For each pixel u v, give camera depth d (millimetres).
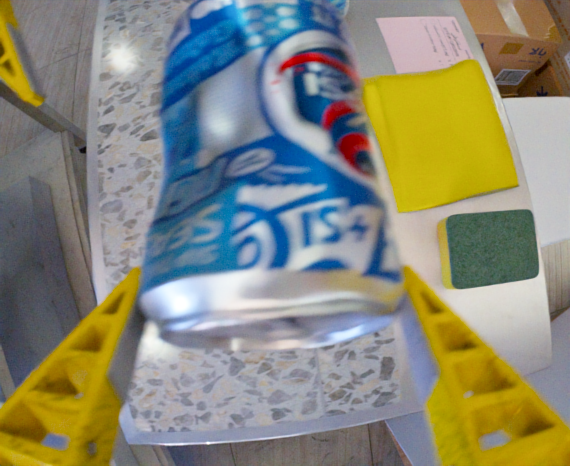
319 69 97
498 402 69
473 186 337
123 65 379
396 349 335
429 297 101
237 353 337
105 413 73
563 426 59
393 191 350
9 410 62
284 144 89
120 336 87
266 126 94
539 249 340
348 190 86
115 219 357
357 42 375
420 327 92
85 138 1063
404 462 919
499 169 330
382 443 1010
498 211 315
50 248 836
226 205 84
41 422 71
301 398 330
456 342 92
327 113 92
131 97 373
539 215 620
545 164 632
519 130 642
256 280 73
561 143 636
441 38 372
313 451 1015
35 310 773
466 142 339
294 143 87
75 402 68
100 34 391
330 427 328
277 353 336
